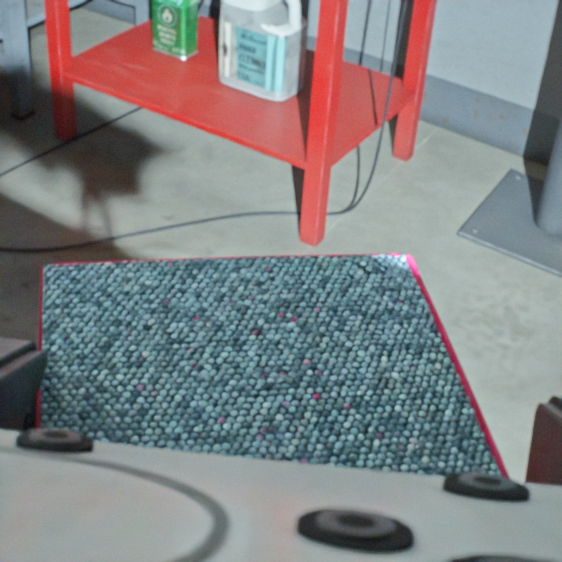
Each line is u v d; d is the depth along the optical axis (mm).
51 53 2093
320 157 1816
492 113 2293
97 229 1958
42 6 2407
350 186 2148
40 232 1938
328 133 1786
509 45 2168
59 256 1878
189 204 2051
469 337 1758
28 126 2286
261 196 2093
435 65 2311
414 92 2127
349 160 2240
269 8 1972
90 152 2201
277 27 1948
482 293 1866
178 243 1936
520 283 1900
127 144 2239
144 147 2232
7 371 115
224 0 1977
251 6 1946
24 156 2173
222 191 2099
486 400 1628
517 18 2118
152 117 2351
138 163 2173
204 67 2163
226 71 2073
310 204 1895
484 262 1949
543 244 1995
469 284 1887
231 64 2053
